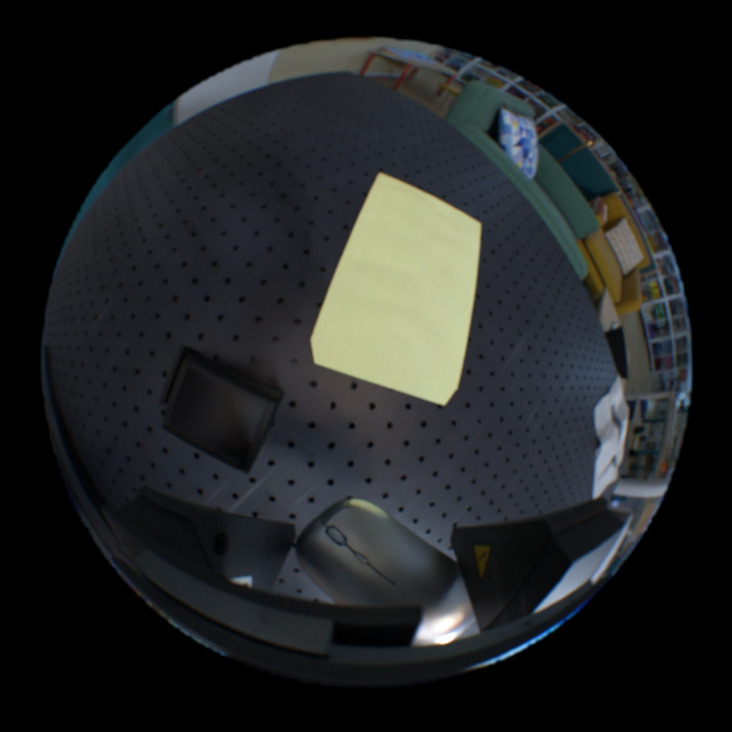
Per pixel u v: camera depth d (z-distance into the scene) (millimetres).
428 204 275
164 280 192
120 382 169
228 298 209
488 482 265
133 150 360
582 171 1086
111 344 167
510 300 297
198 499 183
